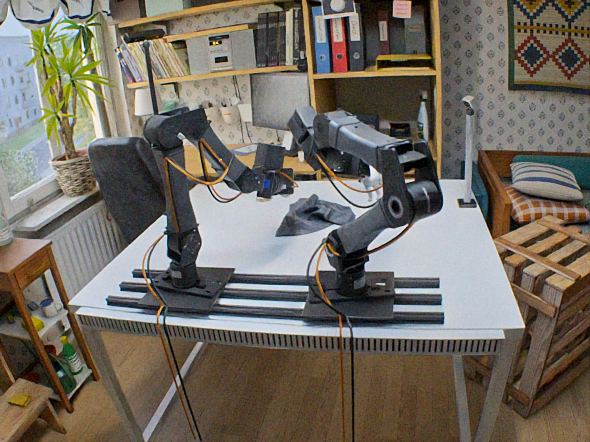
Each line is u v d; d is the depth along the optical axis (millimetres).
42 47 1870
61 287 1765
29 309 1819
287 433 1642
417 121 2344
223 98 2677
